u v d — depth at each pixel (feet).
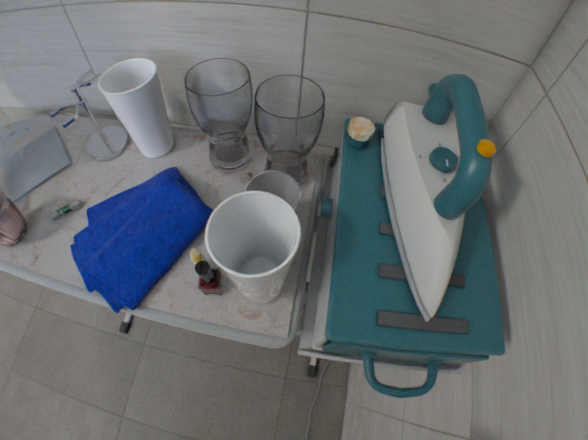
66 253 1.280
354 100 1.527
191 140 1.679
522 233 1.105
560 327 0.807
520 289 1.053
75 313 3.744
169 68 1.509
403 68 1.310
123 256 1.186
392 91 1.433
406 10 1.075
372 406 2.483
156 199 1.319
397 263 1.060
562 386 0.730
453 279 1.027
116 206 1.411
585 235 0.779
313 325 1.321
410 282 0.993
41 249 1.275
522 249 1.088
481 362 1.188
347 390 3.536
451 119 1.184
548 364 0.815
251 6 1.170
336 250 1.074
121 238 1.217
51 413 3.037
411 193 1.029
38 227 1.332
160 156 1.597
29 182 1.443
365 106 1.547
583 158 0.820
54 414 3.039
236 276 0.818
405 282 1.026
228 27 1.268
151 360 3.566
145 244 1.215
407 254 1.019
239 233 1.091
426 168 1.030
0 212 1.082
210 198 1.491
